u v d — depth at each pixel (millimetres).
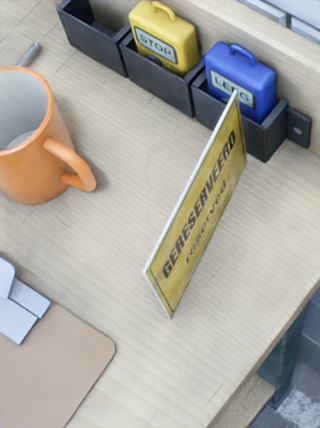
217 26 533
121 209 599
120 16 628
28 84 568
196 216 521
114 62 631
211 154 503
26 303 568
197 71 572
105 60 641
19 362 554
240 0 558
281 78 532
